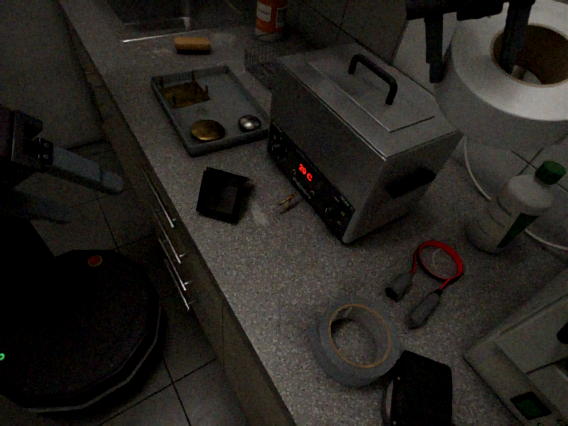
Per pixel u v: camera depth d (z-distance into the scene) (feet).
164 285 4.917
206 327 3.782
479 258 2.069
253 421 3.284
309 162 1.967
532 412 1.403
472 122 1.161
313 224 2.080
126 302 3.830
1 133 0.803
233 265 1.841
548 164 1.713
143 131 2.419
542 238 2.234
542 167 1.720
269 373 1.526
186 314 4.694
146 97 2.666
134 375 3.811
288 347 1.607
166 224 3.592
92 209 5.582
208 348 4.452
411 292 1.868
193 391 4.125
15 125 0.843
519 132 1.097
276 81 1.964
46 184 5.787
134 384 3.809
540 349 1.237
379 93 1.759
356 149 1.597
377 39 2.870
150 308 3.823
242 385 3.085
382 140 1.534
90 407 3.626
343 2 3.035
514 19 0.983
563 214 2.157
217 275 1.794
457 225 2.216
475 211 2.315
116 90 2.676
